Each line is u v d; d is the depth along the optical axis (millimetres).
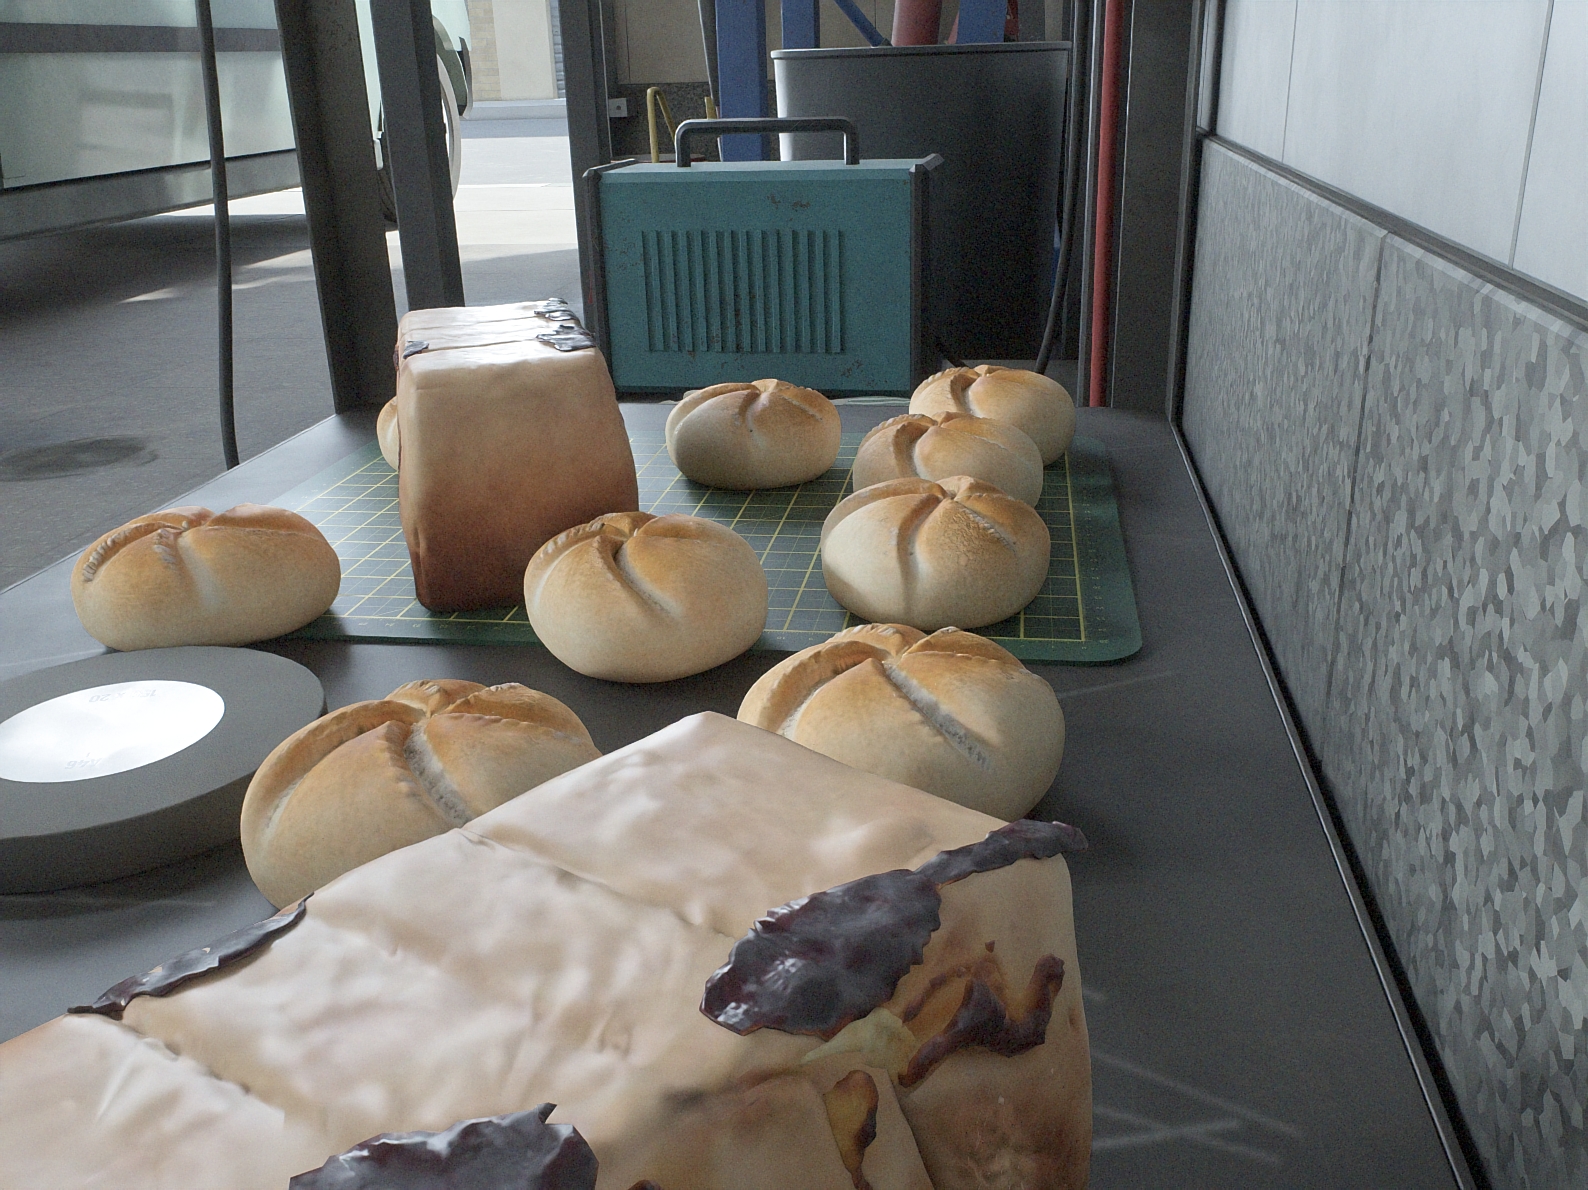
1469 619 337
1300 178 588
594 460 626
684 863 235
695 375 1319
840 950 209
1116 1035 356
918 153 1512
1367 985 372
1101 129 942
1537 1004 287
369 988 207
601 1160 172
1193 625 605
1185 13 876
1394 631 402
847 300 1263
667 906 225
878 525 598
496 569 632
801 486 809
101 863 436
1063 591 641
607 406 623
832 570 611
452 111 4465
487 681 573
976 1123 228
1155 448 872
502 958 212
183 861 449
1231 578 657
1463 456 345
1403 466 398
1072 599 631
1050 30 3223
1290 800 464
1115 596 633
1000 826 243
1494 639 319
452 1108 181
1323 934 394
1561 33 310
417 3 1011
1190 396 893
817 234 1245
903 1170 215
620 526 597
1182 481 805
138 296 3106
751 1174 188
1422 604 375
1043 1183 242
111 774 463
